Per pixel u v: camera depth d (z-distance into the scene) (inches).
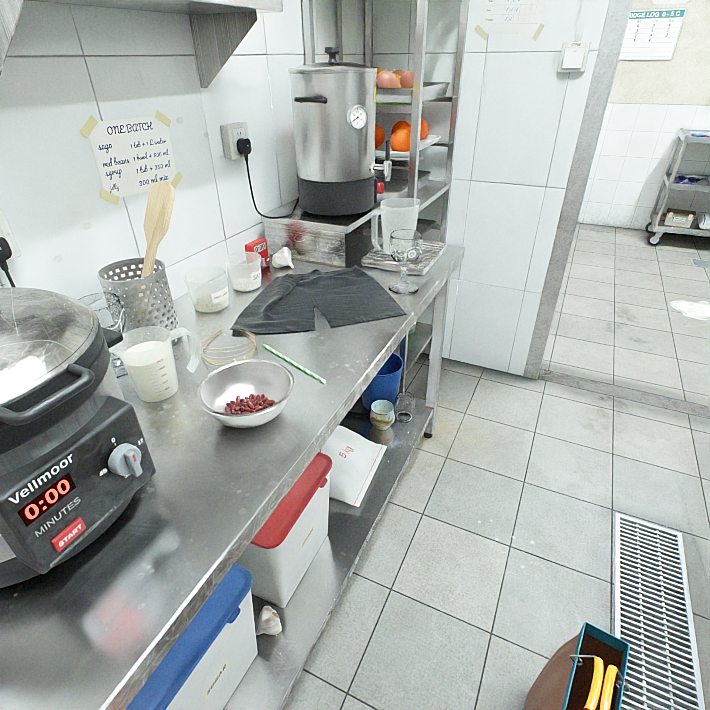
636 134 152.00
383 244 55.88
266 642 43.68
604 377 90.07
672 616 51.97
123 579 22.11
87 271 38.54
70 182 35.60
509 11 63.36
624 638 49.97
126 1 31.31
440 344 65.92
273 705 39.43
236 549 24.16
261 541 39.40
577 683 40.94
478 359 93.15
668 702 44.91
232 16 39.99
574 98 65.13
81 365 20.43
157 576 22.21
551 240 75.88
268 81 53.68
